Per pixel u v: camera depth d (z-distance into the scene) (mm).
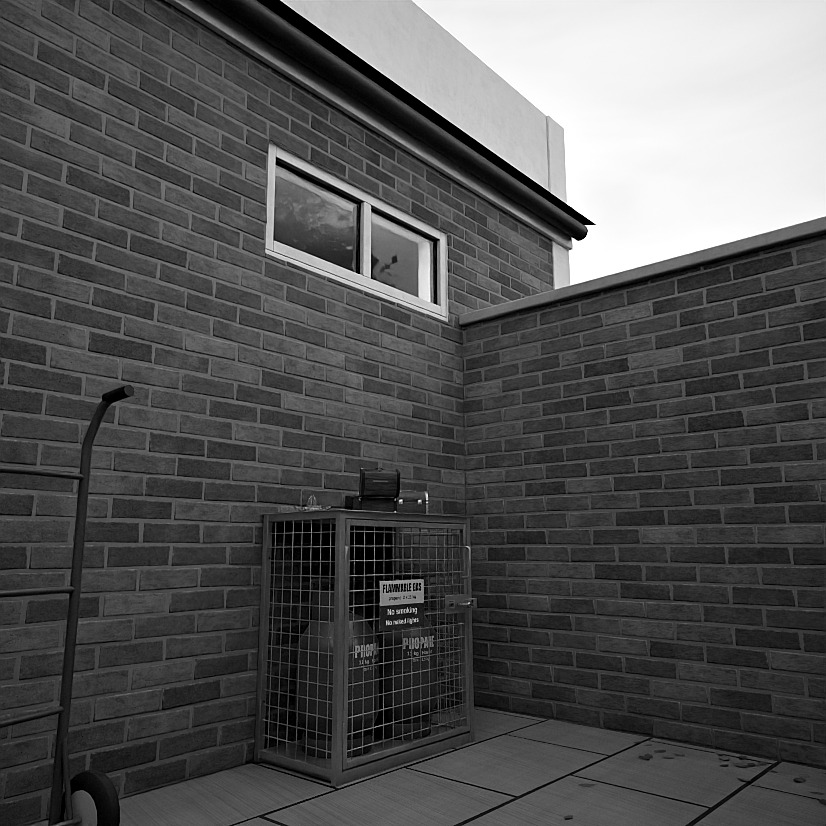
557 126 5028
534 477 3452
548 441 3431
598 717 3090
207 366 2649
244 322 2798
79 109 2408
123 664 2283
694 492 2953
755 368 2868
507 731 3013
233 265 2797
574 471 3319
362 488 2716
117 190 2472
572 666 3199
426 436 3544
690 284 3085
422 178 3787
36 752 2071
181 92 2722
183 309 2606
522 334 3613
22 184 2241
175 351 2558
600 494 3220
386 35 3723
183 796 2240
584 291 3381
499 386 3663
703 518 2916
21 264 2207
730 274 2983
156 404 2476
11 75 2261
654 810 2120
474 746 2784
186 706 2425
